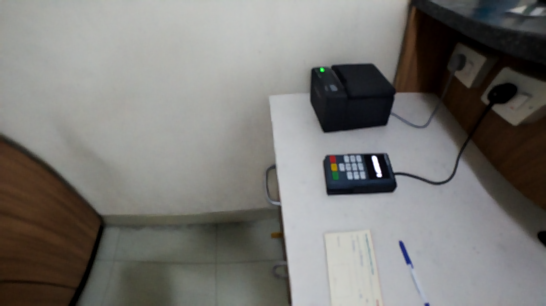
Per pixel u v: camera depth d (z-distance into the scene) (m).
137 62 0.658
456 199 0.493
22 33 0.563
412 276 0.390
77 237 1.021
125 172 1.004
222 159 0.994
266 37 0.656
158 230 1.305
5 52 0.595
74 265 0.982
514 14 0.384
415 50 0.655
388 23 0.630
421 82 0.742
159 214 1.261
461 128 0.650
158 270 1.146
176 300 1.044
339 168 0.528
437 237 0.440
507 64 0.498
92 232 1.135
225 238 1.274
